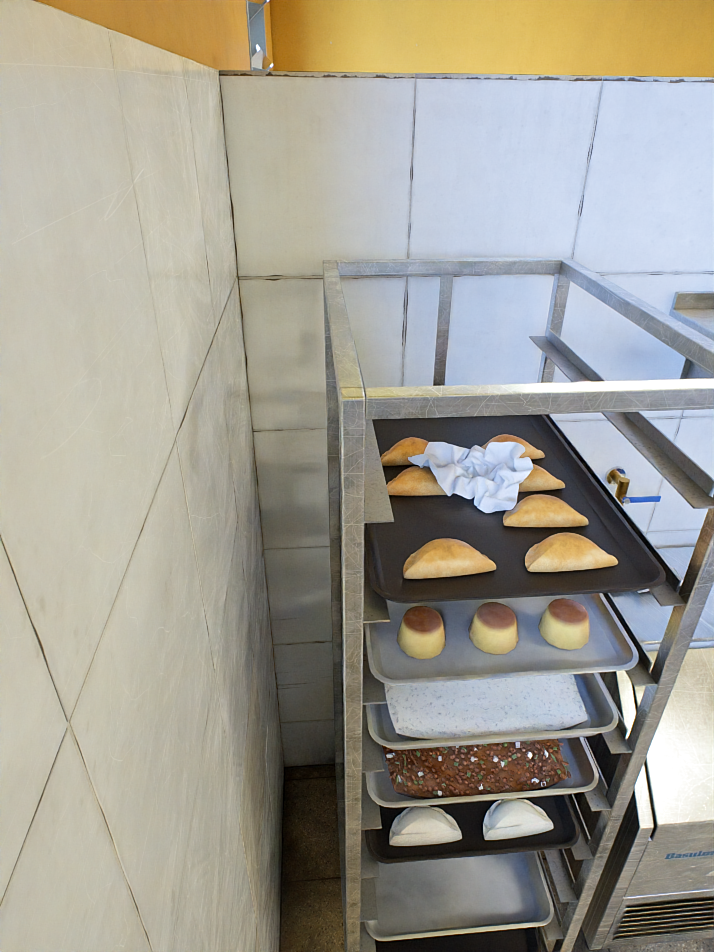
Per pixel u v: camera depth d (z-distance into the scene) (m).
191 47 0.815
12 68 0.294
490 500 0.960
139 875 0.444
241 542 1.106
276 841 1.610
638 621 1.372
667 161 1.163
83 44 0.392
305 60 3.208
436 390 0.620
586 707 1.016
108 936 0.379
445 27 3.188
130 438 0.461
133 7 0.535
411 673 0.883
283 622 1.674
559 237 1.217
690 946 1.585
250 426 1.342
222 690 0.839
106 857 0.380
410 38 3.199
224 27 1.182
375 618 0.767
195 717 0.657
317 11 3.108
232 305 1.100
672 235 1.234
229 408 1.011
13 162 0.292
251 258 1.187
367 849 1.091
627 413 0.921
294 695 1.826
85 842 0.348
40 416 0.310
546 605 1.005
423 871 1.364
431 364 1.330
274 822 1.566
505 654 0.915
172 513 0.587
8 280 0.283
